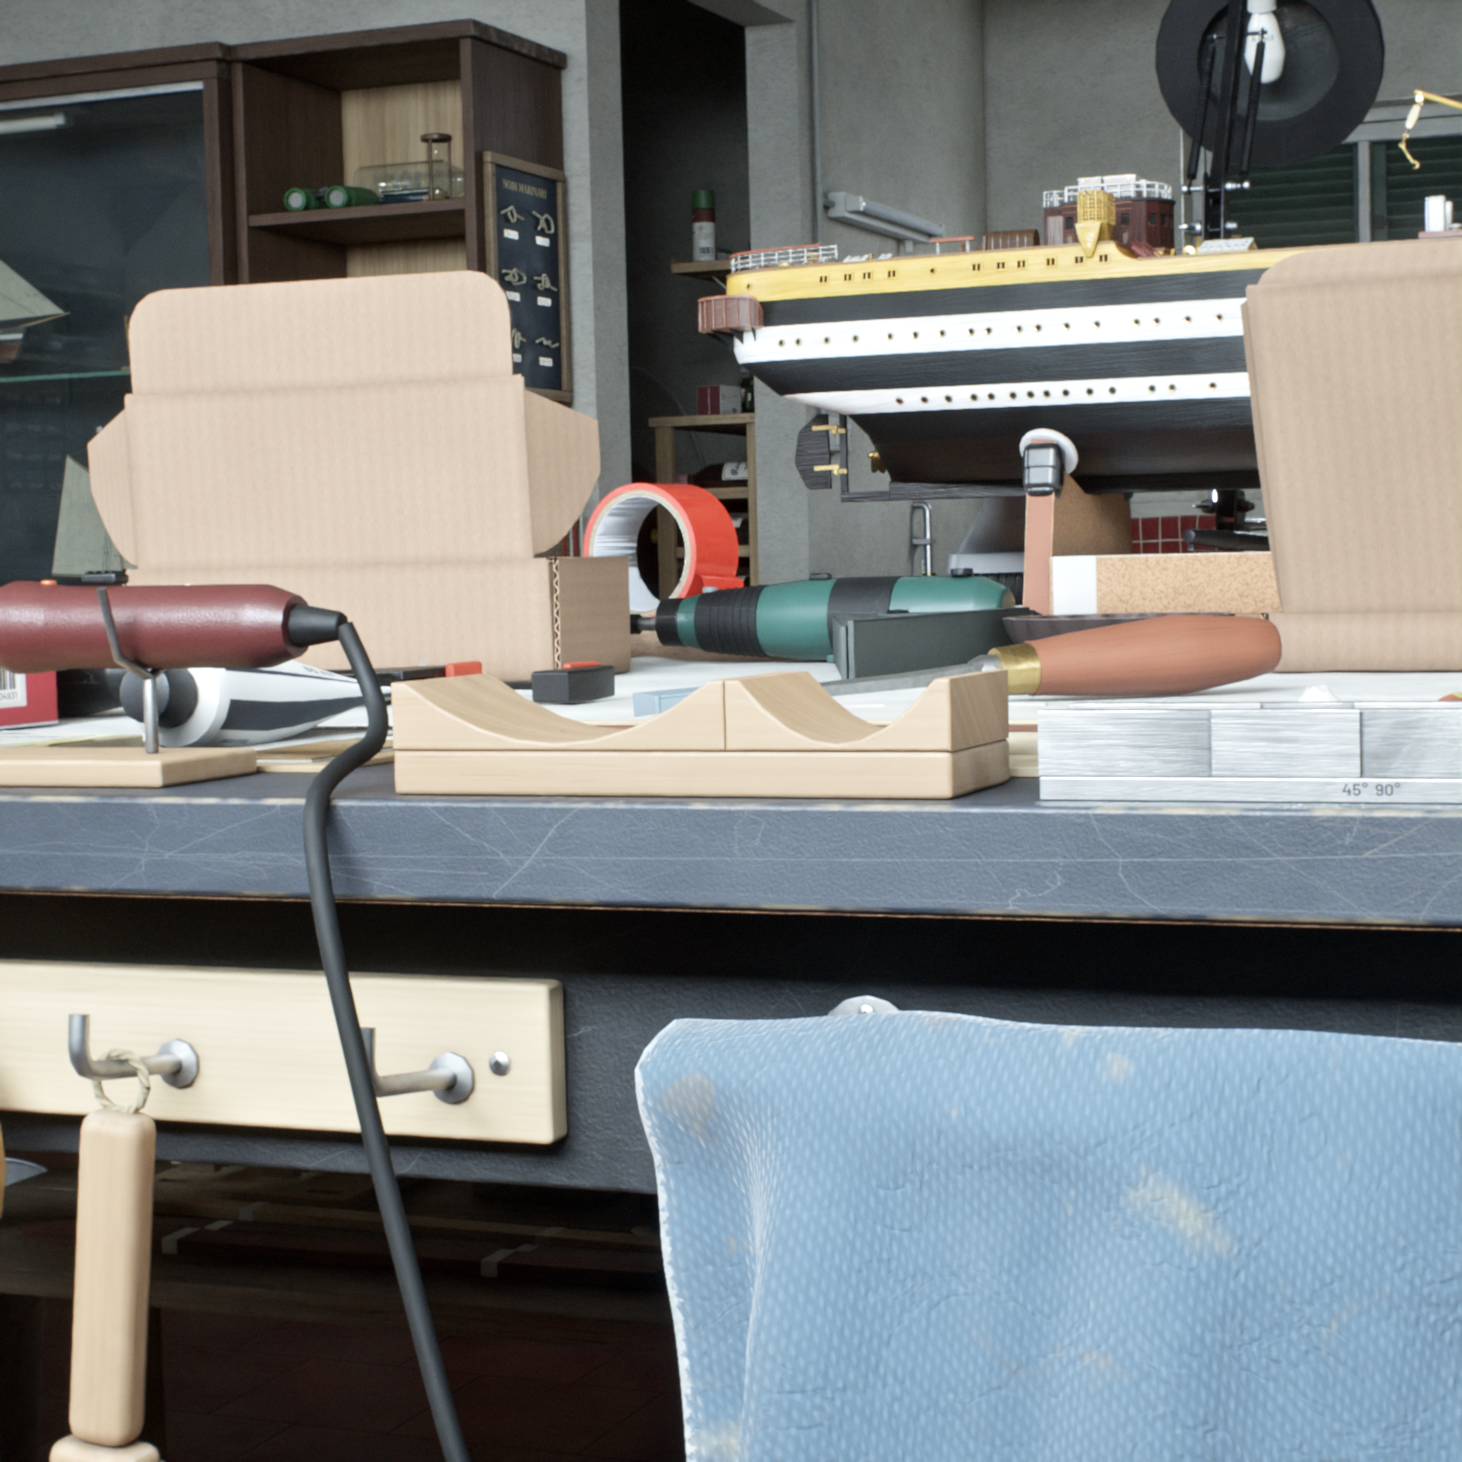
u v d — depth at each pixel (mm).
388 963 792
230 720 915
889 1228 674
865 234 6470
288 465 1452
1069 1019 718
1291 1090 643
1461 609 1270
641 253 7756
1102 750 666
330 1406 2716
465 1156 787
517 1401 2718
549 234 4996
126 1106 815
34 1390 2372
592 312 5072
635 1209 2059
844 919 739
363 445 1436
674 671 1522
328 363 1436
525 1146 780
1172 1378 643
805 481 1933
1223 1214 641
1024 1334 665
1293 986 695
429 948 787
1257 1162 642
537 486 1415
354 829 730
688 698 704
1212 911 646
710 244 6279
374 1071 727
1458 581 1265
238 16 5308
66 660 811
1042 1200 660
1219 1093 646
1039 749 672
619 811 701
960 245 7161
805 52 6100
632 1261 1864
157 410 1472
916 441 1846
